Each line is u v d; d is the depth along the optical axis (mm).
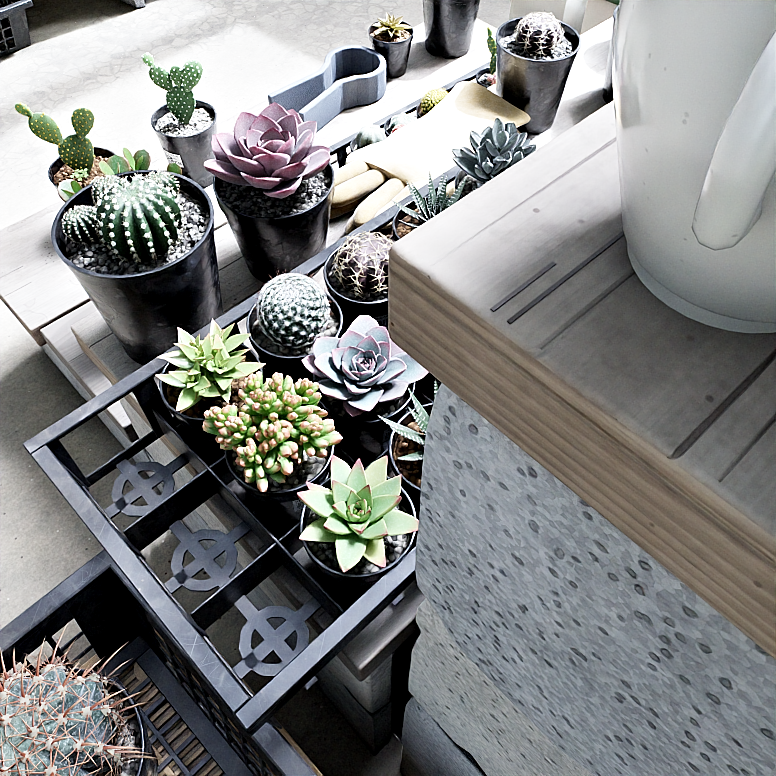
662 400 142
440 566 286
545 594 226
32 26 1740
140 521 500
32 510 996
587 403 144
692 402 142
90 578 551
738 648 163
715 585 146
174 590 503
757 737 179
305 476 490
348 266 571
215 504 547
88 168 927
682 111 112
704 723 195
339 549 433
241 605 497
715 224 101
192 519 862
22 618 533
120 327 573
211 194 1043
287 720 841
